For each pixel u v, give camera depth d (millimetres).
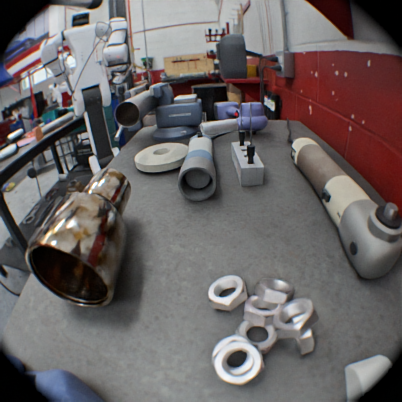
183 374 151
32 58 3767
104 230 202
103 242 193
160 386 140
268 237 287
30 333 166
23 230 1430
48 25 3289
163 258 271
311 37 497
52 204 1716
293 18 570
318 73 530
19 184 2828
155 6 4178
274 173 429
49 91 5429
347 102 417
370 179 373
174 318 202
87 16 853
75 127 1546
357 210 220
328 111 526
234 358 162
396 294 172
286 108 902
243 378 125
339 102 455
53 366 140
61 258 232
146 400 127
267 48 1010
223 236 296
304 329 137
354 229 211
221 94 2483
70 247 160
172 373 152
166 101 603
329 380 122
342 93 429
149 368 155
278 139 593
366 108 345
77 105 1017
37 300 208
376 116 317
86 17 862
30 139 1254
